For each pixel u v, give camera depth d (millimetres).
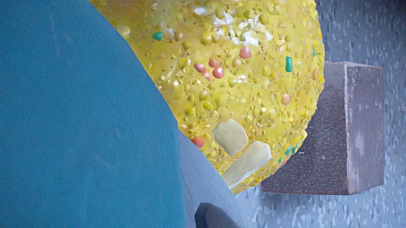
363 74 169
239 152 91
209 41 83
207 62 84
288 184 167
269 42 87
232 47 85
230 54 85
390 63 259
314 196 200
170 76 83
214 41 83
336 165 159
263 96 88
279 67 89
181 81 83
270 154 93
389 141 258
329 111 160
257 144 91
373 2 243
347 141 158
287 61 89
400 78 270
